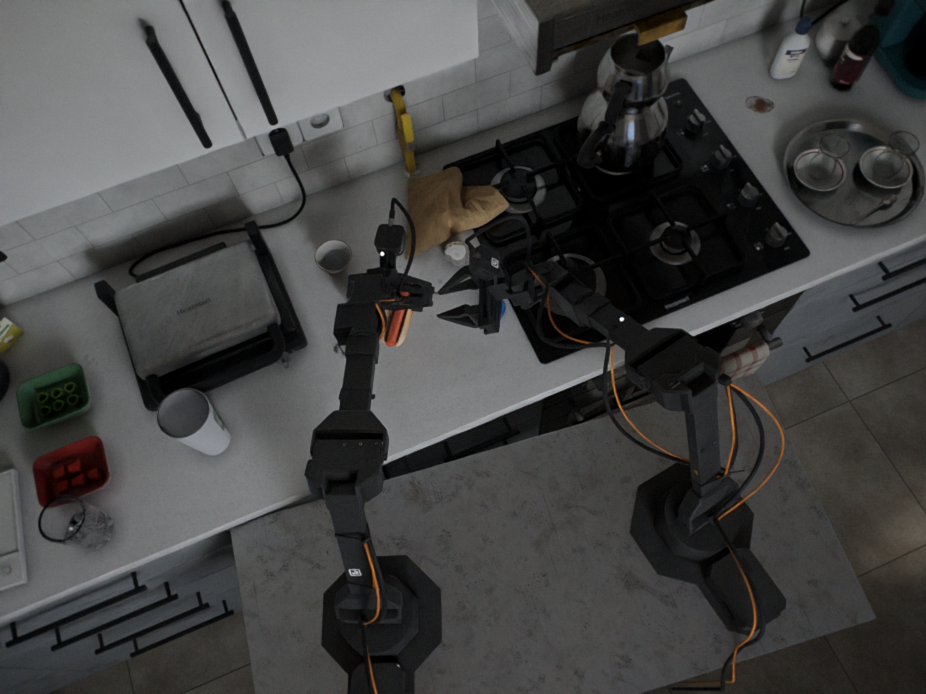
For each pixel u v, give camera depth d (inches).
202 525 52.02
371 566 40.02
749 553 48.99
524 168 62.54
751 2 64.16
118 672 81.78
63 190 36.03
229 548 59.39
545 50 31.89
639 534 51.55
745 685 78.38
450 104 60.27
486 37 55.64
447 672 48.91
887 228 59.01
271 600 51.26
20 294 59.47
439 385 55.41
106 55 30.93
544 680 48.44
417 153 63.83
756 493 52.66
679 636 49.13
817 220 59.61
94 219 55.76
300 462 53.52
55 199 36.30
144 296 54.19
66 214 54.27
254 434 54.54
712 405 40.25
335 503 38.16
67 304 59.71
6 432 55.51
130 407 55.86
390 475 59.66
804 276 57.65
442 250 60.11
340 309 45.10
